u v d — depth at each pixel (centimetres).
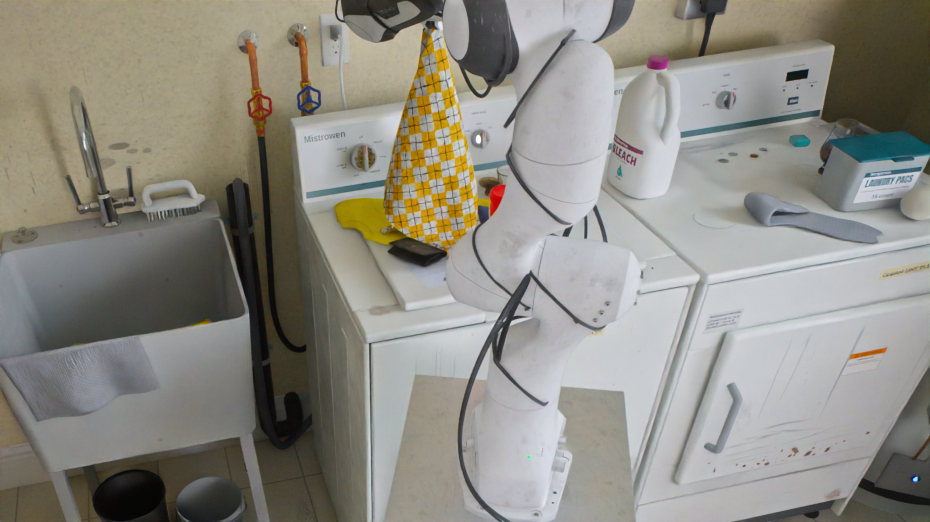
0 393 235.7
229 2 179.1
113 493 223.9
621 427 133.5
